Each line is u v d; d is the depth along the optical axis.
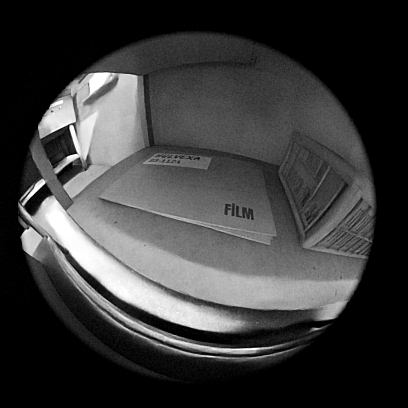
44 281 0.072
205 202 0.221
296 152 0.216
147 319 0.203
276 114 0.305
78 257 0.289
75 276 0.147
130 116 0.489
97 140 0.679
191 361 0.069
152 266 0.145
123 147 0.671
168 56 0.135
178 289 0.125
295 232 0.184
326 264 0.122
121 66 0.123
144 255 0.156
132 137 0.596
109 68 0.106
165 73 0.286
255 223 0.188
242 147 0.470
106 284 0.252
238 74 0.237
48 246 0.156
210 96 0.345
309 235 0.137
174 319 0.213
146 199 0.224
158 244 0.170
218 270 0.145
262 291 0.118
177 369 0.055
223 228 0.185
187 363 0.065
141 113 0.394
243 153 0.488
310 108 0.208
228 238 0.181
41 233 0.160
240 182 0.275
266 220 0.192
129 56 0.089
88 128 0.599
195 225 0.198
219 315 0.223
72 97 0.337
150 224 0.196
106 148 0.720
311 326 0.119
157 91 0.364
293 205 0.213
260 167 0.379
